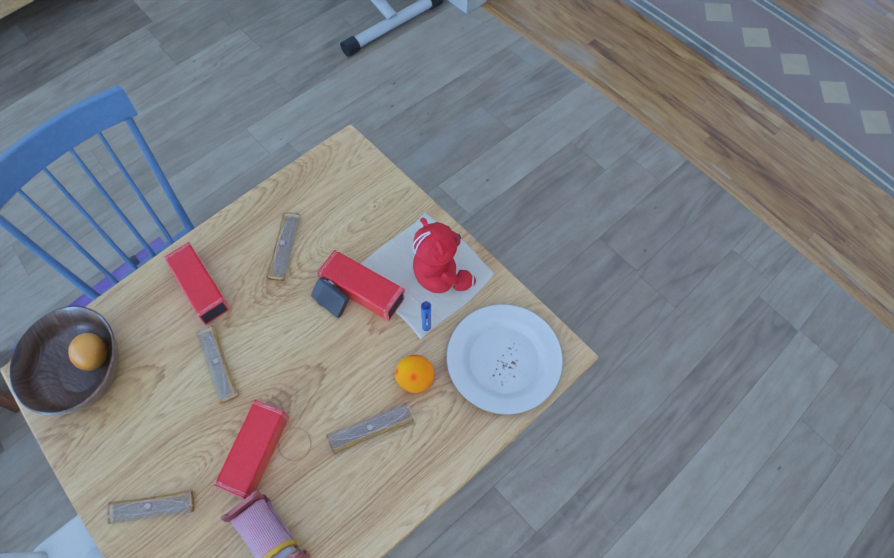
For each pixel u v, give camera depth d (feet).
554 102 7.728
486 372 3.526
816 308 6.454
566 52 8.159
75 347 3.303
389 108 7.644
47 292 6.446
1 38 8.372
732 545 5.346
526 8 8.570
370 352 3.587
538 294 6.496
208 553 3.064
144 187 7.089
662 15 8.572
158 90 7.812
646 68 8.059
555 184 7.140
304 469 3.277
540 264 6.658
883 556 5.266
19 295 6.426
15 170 3.750
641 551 5.335
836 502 5.506
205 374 3.510
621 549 5.345
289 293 3.752
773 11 8.727
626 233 6.852
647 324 6.352
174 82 7.875
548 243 6.778
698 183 7.190
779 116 7.733
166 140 7.419
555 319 3.693
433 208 4.039
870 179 7.289
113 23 8.458
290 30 8.321
